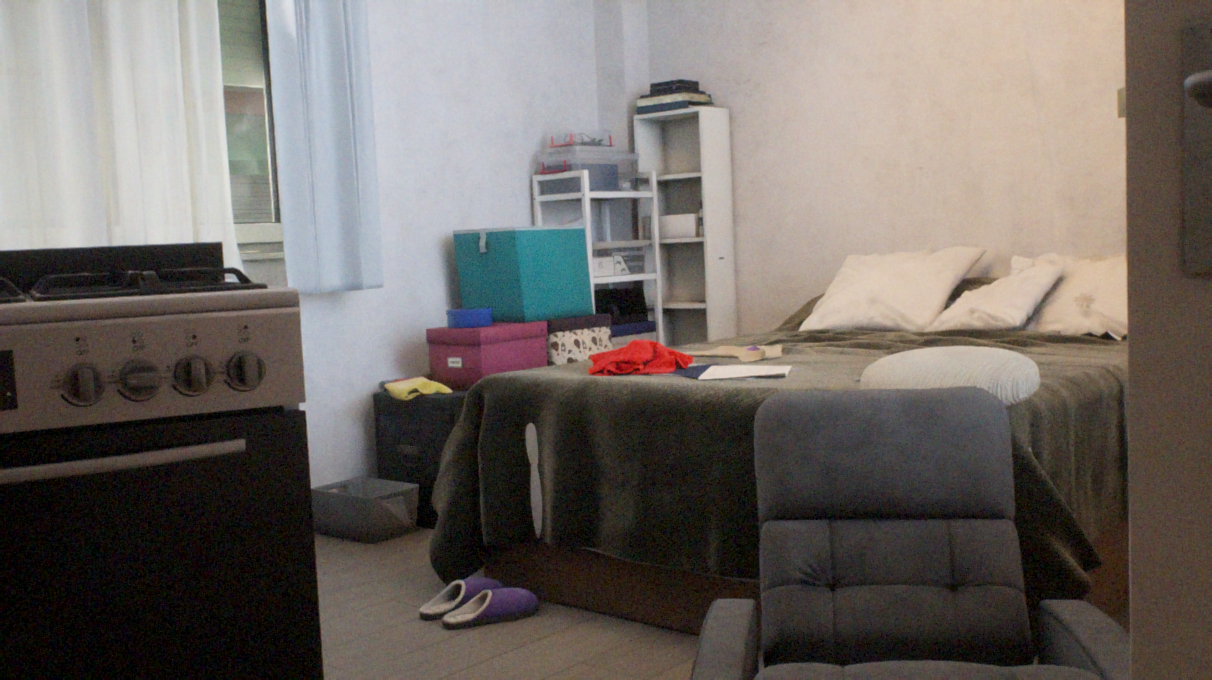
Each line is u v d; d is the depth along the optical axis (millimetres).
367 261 4060
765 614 1787
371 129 4037
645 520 2856
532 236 4324
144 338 1402
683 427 2806
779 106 4806
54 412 1363
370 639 2951
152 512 1417
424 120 4490
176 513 1429
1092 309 3562
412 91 4444
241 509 1463
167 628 1431
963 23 4269
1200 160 849
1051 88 4085
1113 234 3994
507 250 4302
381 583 3446
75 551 1381
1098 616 1519
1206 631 881
